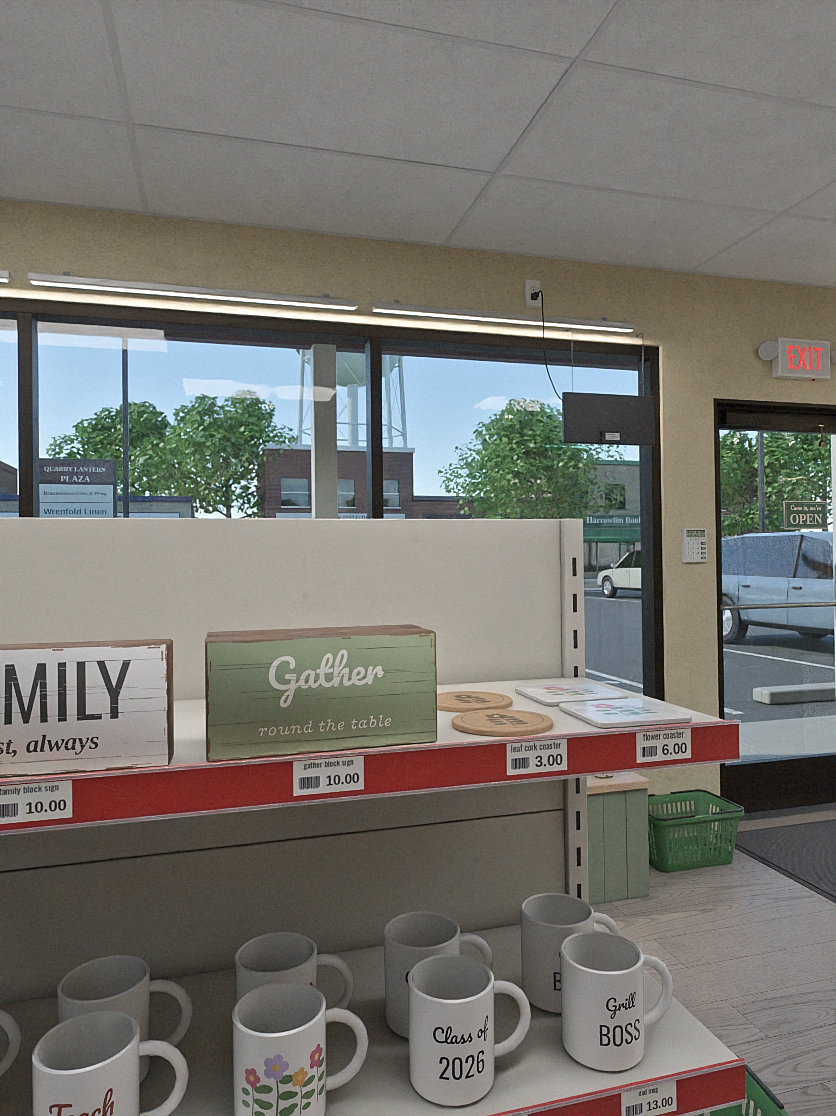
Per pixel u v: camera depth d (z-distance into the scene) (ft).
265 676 2.032
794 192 9.092
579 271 11.079
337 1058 2.408
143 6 5.935
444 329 10.508
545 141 7.920
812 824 11.627
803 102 7.287
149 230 9.452
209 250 9.647
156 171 8.420
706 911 8.868
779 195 9.163
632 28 6.251
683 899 9.188
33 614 2.787
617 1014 2.316
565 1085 2.271
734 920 8.639
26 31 6.195
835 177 8.745
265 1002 2.268
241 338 15.284
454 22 6.155
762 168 8.522
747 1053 6.318
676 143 7.988
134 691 1.935
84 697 1.908
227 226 9.712
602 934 2.566
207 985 2.835
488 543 3.281
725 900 9.147
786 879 9.721
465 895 3.230
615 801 9.174
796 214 9.676
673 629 11.428
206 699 1.988
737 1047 6.397
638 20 6.159
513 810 3.295
